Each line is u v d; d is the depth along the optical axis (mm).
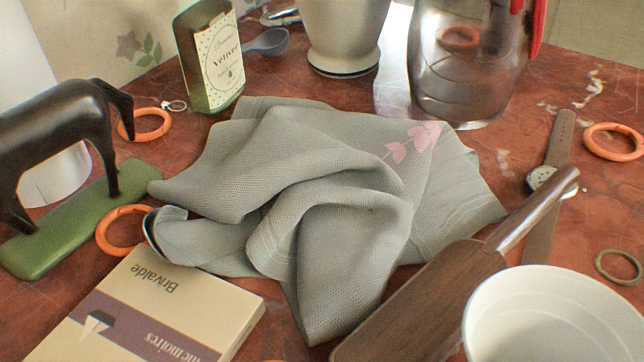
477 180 421
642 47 1445
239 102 505
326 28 520
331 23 512
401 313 314
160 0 600
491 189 435
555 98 524
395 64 582
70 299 372
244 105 505
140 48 604
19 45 367
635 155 448
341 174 425
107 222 413
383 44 615
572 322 251
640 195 423
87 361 321
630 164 450
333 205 393
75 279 385
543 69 563
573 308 246
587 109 508
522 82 546
